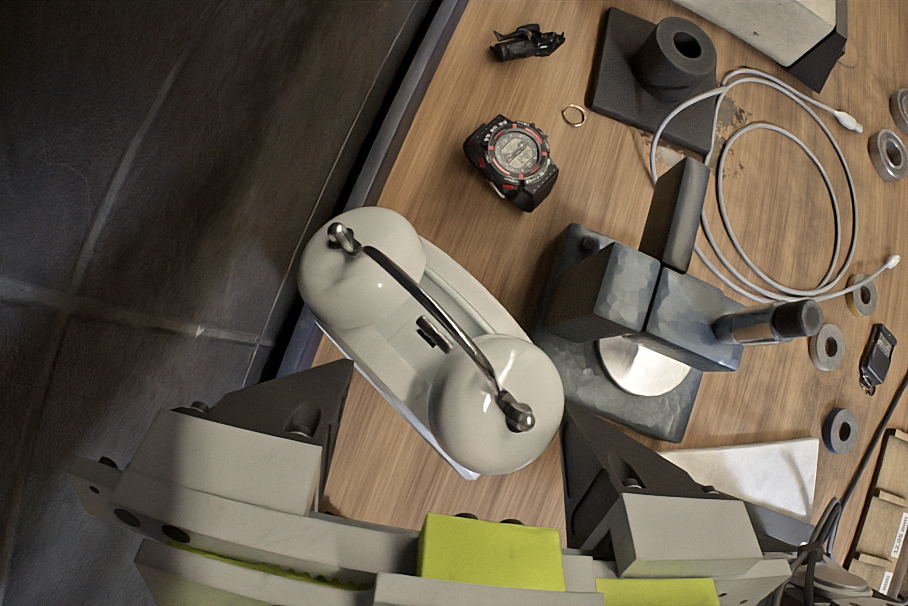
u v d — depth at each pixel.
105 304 0.134
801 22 0.366
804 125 0.441
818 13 0.349
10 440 0.102
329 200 0.349
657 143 0.422
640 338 0.280
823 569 0.244
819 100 0.448
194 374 0.223
